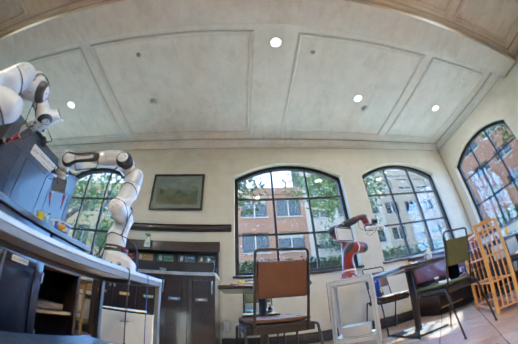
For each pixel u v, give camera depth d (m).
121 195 1.169
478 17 1.895
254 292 1.194
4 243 0.567
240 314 2.576
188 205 3.366
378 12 1.962
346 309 2.622
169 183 3.554
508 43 2.065
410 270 2.024
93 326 1.883
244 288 1.644
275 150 4.031
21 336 0.455
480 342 0.816
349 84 3.072
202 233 3.153
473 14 1.883
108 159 1.309
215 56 2.665
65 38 1.930
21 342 0.402
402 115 3.581
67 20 1.762
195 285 2.286
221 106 3.371
